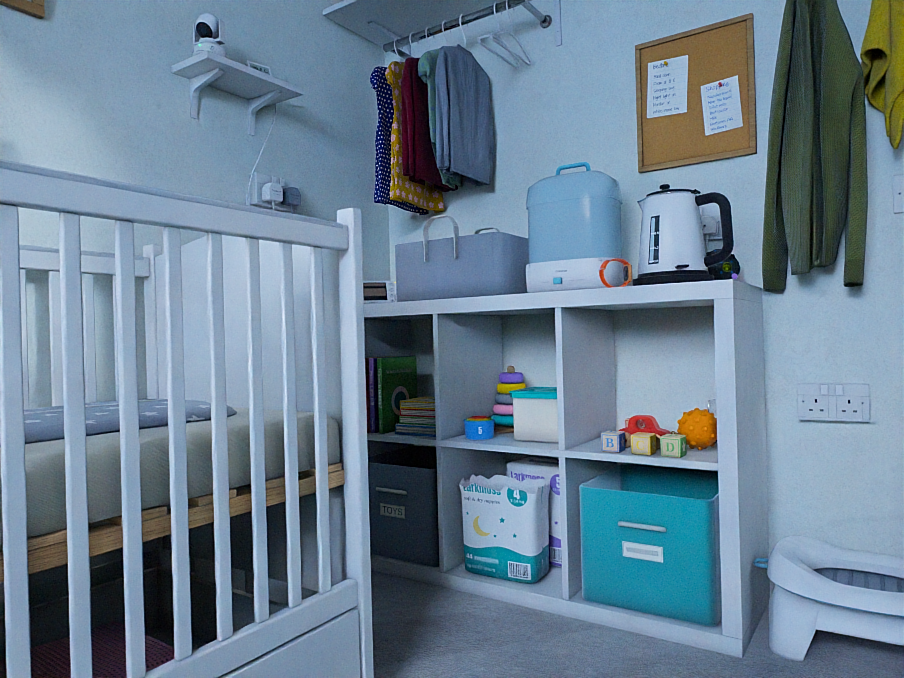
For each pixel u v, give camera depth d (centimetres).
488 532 169.0
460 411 182.1
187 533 87.8
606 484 168.3
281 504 126.0
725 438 133.2
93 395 138.5
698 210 147.9
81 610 76.3
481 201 208.4
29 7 133.7
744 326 141.0
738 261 156.3
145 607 143.5
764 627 145.4
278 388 126.0
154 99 157.8
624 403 182.9
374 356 206.8
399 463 212.1
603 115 185.1
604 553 150.0
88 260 137.7
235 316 132.9
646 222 150.0
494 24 204.7
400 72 195.3
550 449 155.7
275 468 103.3
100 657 109.2
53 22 139.1
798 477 158.7
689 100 170.4
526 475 181.1
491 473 195.2
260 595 97.5
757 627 145.5
